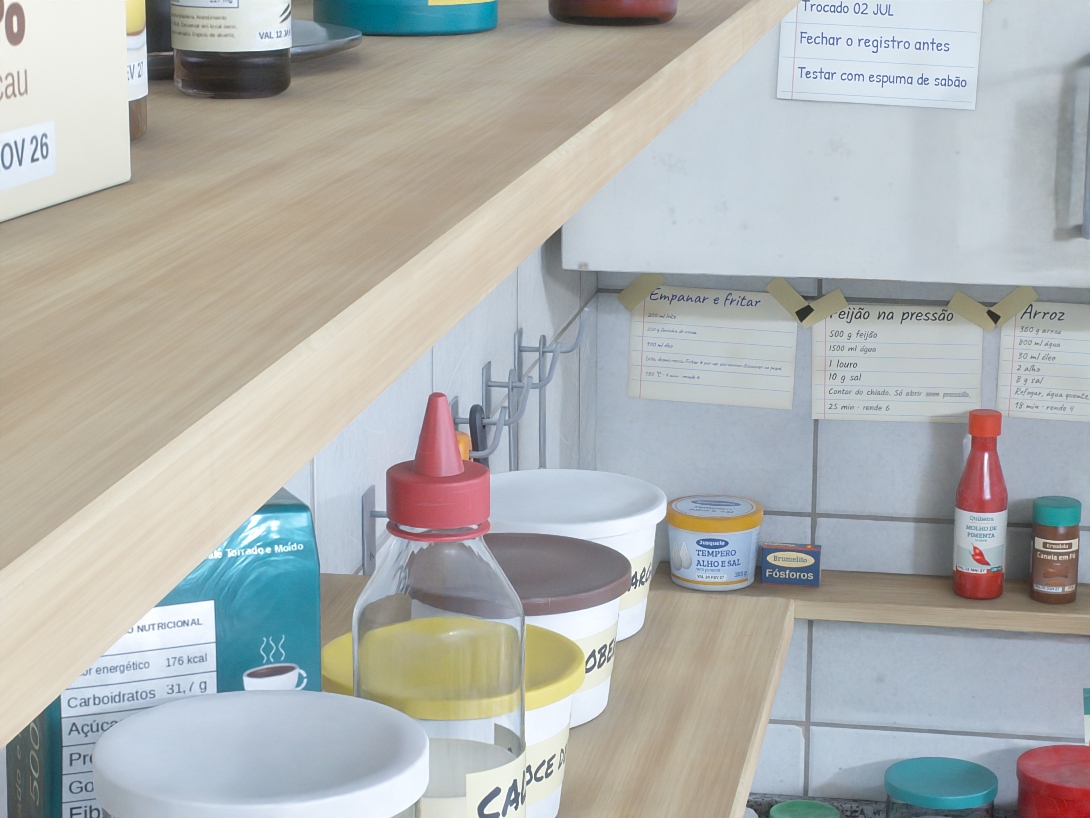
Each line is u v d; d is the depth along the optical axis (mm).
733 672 1224
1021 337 2331
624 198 2060
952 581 2335
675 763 1109
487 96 676
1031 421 2348
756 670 1227
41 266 430
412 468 901
